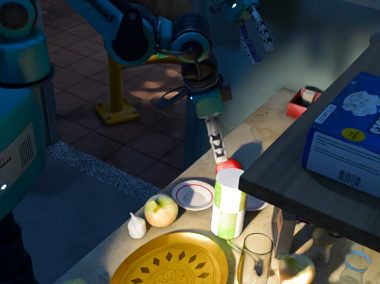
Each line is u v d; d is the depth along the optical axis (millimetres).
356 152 506
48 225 2429
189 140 2203
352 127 525
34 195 2594
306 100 1683
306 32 1664
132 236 1156
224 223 1150
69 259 2267
